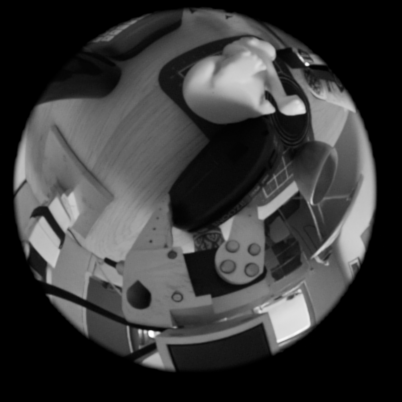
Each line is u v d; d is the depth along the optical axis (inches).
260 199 6.81
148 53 2.09
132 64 2.28
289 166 5.77
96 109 3.03
